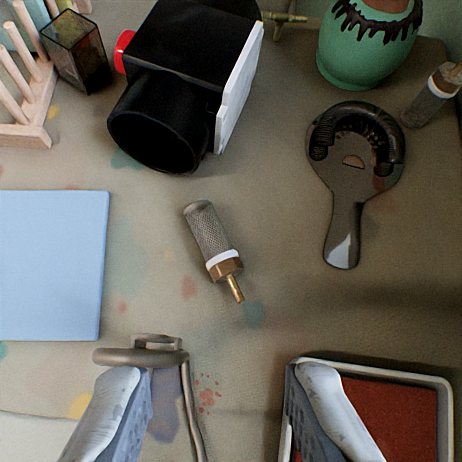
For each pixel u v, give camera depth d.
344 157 0.310
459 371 0.261
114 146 0.305
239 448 0.237
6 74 0.323
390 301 0.275
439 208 0.303
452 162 0.319
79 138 0.305
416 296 0.277
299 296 0.272
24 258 0.260
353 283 0.278
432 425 0.235
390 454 0.228
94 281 0.258
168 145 0.301
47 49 0.311
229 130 0.295
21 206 0.273
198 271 0.274
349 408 0.075
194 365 0.253
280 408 0.247
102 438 0.067
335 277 0.279
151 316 0.262
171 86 0.234
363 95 0.337
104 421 0.071
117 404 0.076
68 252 0.263
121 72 0.287
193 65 0.238
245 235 0.286
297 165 0.308
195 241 0.282
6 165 0.294
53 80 0.315
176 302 0.266
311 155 0.309
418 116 0.332
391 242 0.290
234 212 0.291
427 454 0.229
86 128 0.309
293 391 0.085
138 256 0.276
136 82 0.240
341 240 0.286
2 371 0.244
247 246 0.283
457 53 0.358
